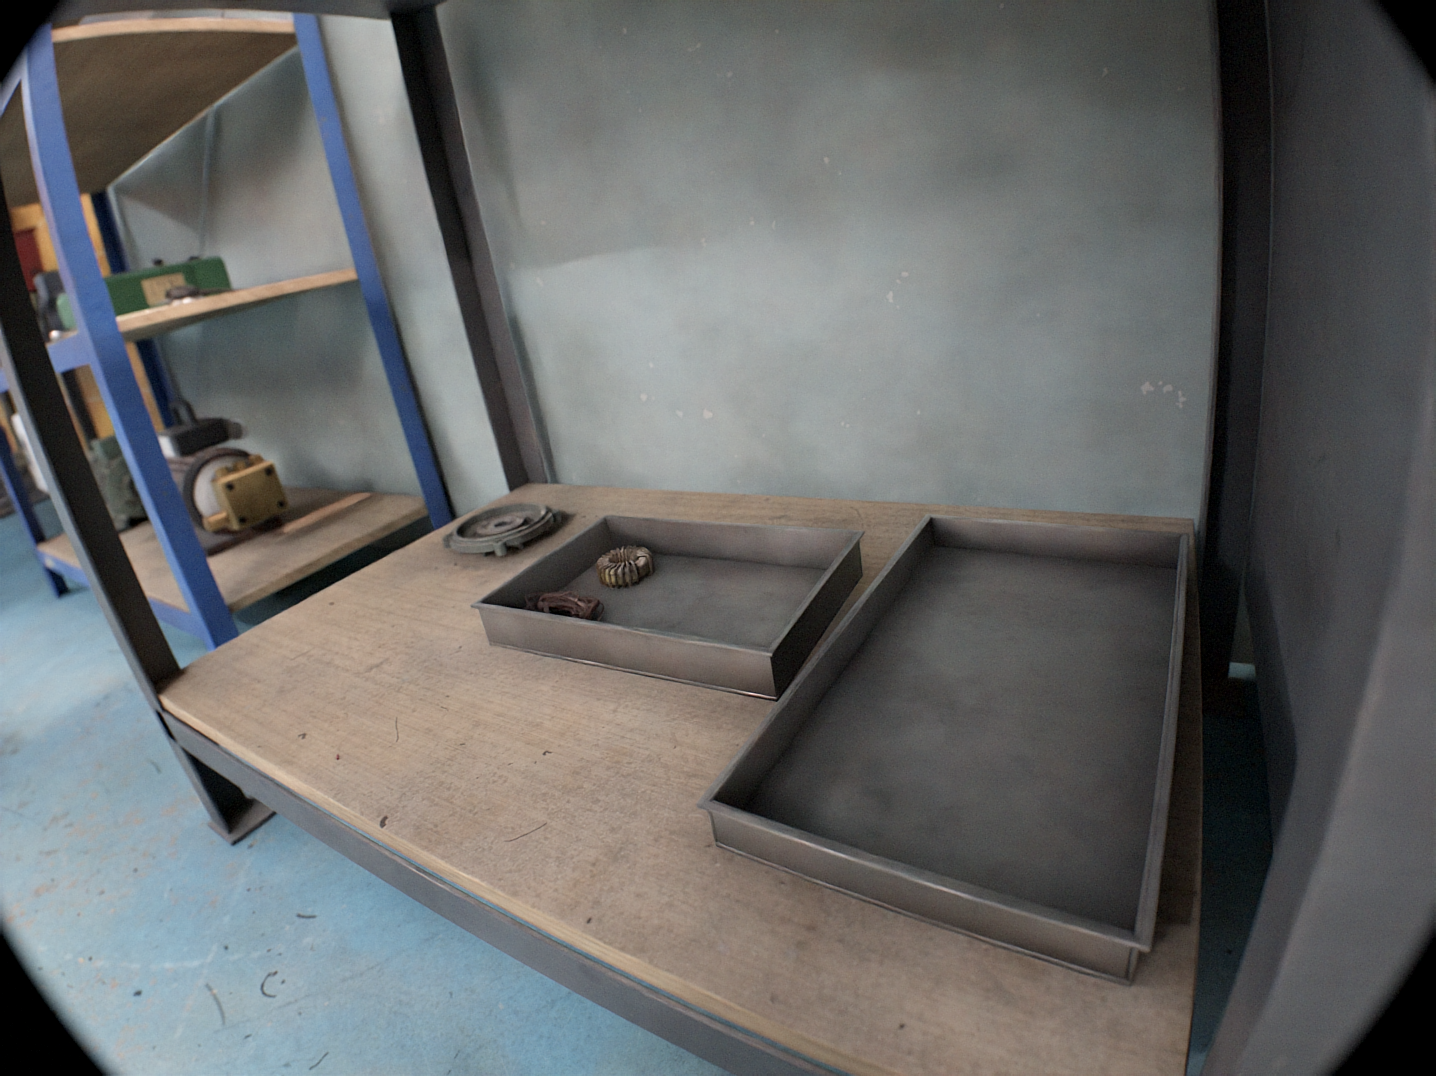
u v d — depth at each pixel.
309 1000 0.539
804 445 0.916
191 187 1.435
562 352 1.065
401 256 1.166
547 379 1.103
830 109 0.741
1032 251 0.697
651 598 0.697
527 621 0.627
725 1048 0.327
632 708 0.543
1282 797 0.396
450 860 0.425
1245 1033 0.185
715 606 0.661
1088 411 0.728
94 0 0.571
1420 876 0.136
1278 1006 0.167
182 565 0.945
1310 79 0.369
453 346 1.184
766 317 0.874
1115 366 0.698
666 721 0.522
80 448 0.634
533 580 0.713
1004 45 0.636
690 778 0.463
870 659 0.545
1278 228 0.518
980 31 0.641
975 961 0.314
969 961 0.315
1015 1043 0.275
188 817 0.778
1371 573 0.138
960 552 0.681
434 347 1.210
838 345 0.841
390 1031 0.509
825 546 0.683
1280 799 0.401
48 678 1.183
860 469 0.889
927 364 0.796
